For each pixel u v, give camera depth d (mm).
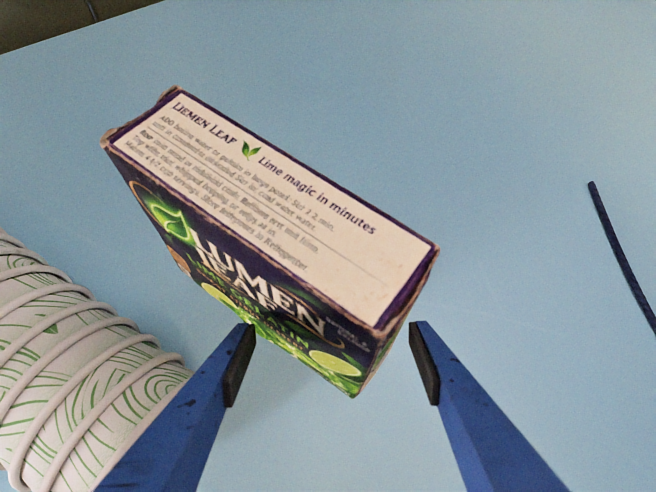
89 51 352
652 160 353
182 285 271
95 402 168
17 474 166
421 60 382
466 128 351
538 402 258
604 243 313
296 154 324
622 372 271
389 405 250
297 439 238
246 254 97
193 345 255
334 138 334
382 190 317
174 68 352
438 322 275
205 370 103
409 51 386
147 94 338
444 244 301
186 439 78
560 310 286
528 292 290
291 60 368
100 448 161
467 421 82
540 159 343
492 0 430
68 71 341
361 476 233
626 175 344
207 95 342
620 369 272
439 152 337
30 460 164
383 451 239
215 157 106
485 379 262
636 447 252
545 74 388
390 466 236
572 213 322
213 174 103
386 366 260
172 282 272
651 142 362
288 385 250
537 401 259
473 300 284
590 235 315
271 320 128
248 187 101
